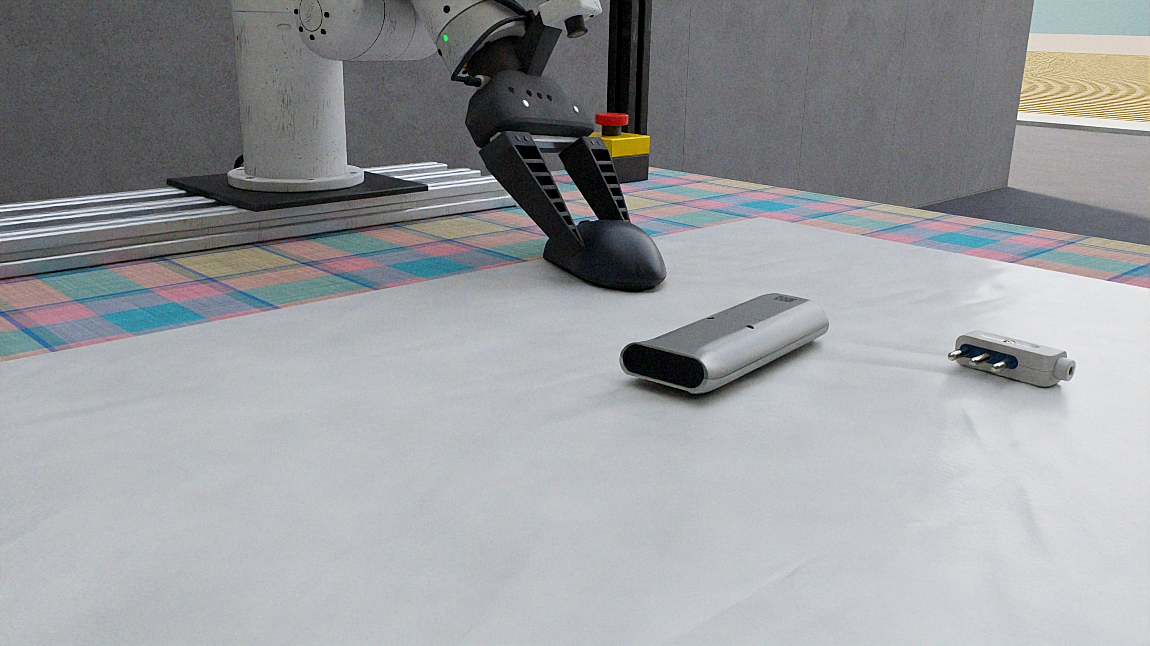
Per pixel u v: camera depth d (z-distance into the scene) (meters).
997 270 0.842
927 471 0.465
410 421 0.511
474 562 0.381
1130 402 0.555
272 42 0.903
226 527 0.403
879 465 0.470
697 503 0.431
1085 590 0.370
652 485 0.446
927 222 1.040
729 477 0.455
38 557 0.379
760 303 0.638
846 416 0.528
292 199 0.895
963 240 0.959
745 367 0.563
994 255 0.900
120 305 0.701
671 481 0.450
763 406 0.539
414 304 0.713
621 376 0.580
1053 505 0.435
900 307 0.729
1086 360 0.622
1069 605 0.360
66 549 0.385
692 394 0.554
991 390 0.569
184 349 0.611
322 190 0.938
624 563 0.382
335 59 0.852
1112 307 0.739
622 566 0.380
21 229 0.785
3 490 0.430
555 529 0.407
